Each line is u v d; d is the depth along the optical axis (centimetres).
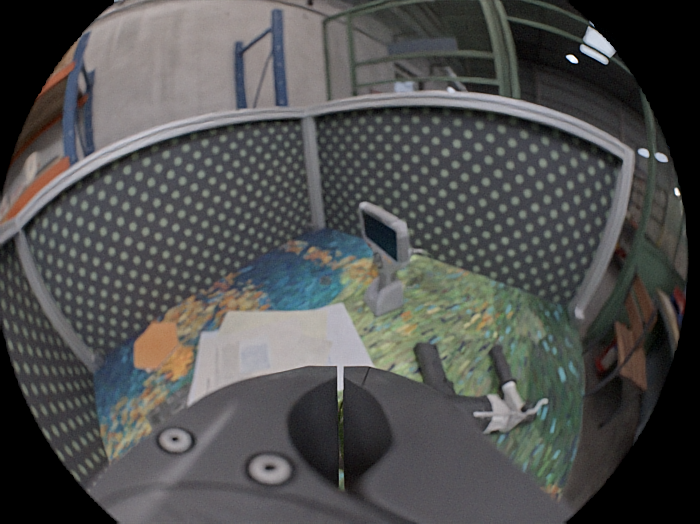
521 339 39.4
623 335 35.2
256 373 39.8
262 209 76.5
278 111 62.2
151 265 48.3
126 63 29.9
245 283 67.9
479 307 51.3
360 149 70.2
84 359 25.5
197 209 56.5
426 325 48.8
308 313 55.2
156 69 47.6
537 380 28.8
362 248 82.7
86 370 24.5
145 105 55.3
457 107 42.6
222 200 62.6
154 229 46.6
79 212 24.3
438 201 61.9
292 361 42.7
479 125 42.2
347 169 78.1
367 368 8.4
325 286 64.6
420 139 55.5
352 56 108.2
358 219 86.8
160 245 49.5
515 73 56.8
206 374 38.2
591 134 18.4
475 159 48.0
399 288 51.7
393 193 71.0
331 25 107.8
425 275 65.7
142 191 40.1
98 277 33.3
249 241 76.4
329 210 94.8
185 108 74.4
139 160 36.1
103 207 31.0
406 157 61.4
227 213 65.6
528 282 51.3
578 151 25.1
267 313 55.7
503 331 42.9
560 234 38.7
